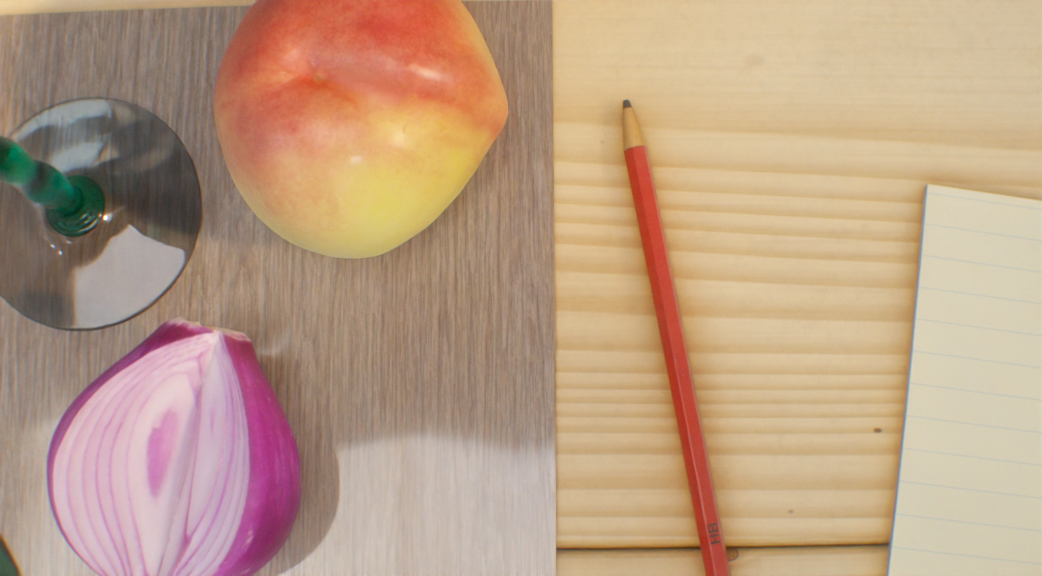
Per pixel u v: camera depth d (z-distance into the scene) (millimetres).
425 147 361
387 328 415
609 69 427
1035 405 404
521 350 413
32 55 431
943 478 401
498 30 429
